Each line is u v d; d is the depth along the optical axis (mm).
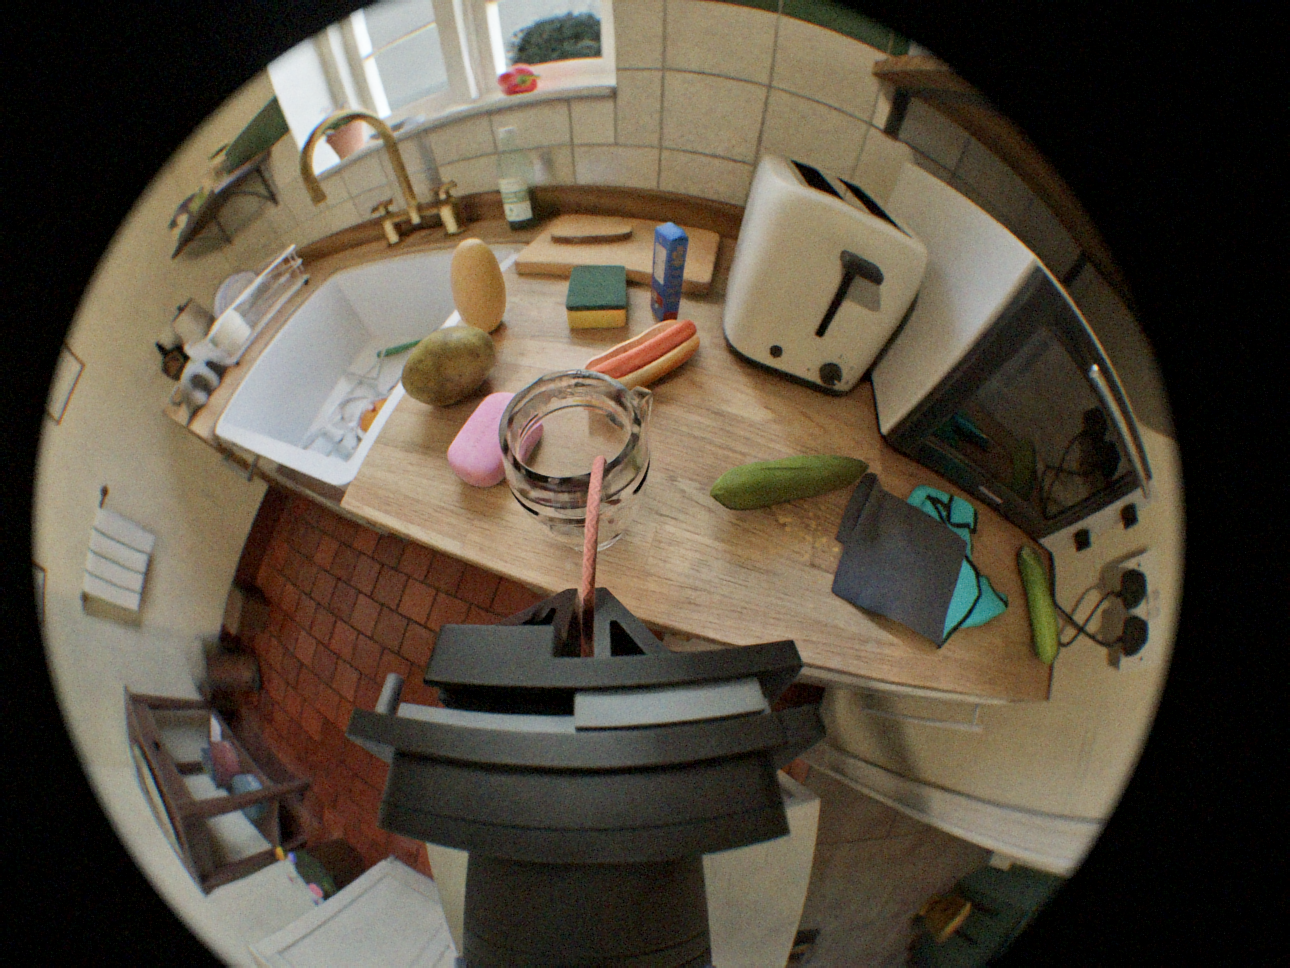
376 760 949
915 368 207
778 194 151
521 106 245
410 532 264
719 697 63
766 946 132
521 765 52
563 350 323
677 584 245
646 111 243
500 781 51
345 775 913
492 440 255
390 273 492
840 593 236
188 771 465
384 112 266
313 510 1295
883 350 263
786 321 238
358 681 1051
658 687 66
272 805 642
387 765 945
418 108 281
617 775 53
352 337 639
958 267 120
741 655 68
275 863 499
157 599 546
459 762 54
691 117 238
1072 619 146
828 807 848
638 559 252
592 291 311
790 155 246
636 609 241
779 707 1000
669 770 53
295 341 482
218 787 601
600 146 321
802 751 59
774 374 299
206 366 366
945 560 220
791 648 68
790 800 200
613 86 203
